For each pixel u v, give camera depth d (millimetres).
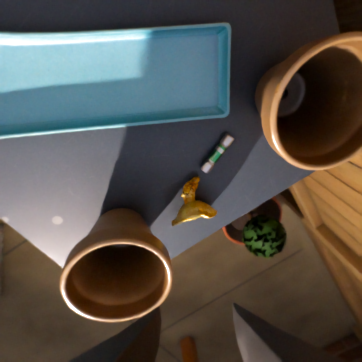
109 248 382
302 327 2219
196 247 1703
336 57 265
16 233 1470
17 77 282
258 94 306
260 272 1882
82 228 375
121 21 280
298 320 2173
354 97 283
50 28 274
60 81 290
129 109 313
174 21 287
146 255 365
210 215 351
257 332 117
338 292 2100
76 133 320
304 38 315
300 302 2083
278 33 308
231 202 395
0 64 275
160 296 319
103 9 273
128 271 364
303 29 310
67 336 1853
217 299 1930
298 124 329
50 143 321
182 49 295
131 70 296
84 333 1867
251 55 313
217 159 349
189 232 407
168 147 345
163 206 381
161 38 287
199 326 2022
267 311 2069
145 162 349
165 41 289
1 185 333
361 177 640
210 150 355
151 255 353
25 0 263
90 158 335
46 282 1637
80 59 284
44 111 300
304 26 309
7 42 267
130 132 329
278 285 1965
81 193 353
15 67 278
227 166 369
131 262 373
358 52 251
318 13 306
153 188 366
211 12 289
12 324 1731
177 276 1781
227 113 316
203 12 288
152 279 339
